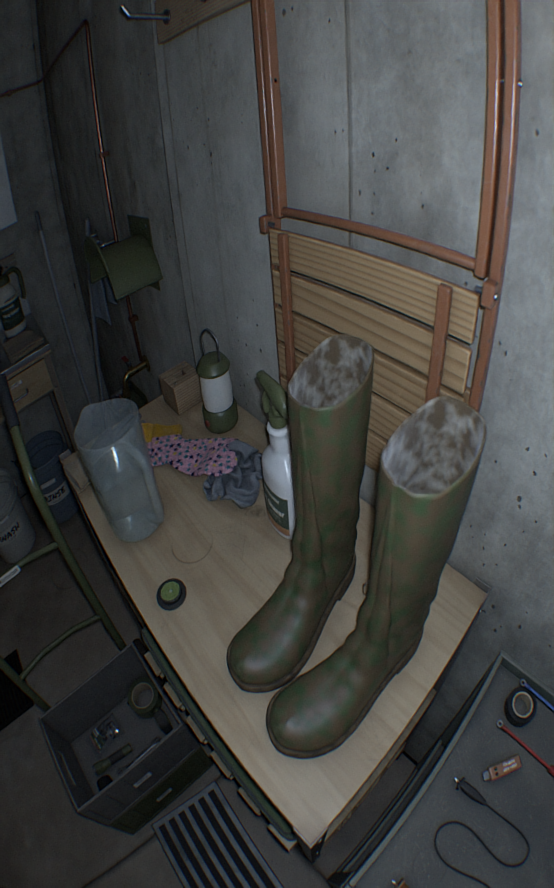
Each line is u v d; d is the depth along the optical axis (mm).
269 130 563
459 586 670
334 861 980
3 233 1625
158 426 1018
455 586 671
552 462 474
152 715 1148
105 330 1942
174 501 861
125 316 1590
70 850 948
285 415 637
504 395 501
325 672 526
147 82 808
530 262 399
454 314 460
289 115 570
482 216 388
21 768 1135
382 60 414
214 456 895
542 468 490
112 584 1793
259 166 673
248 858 850
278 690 555
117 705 1175
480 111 360
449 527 388
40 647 1537
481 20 298
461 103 372
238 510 835
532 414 476
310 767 488
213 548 771
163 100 794
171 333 1275
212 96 674
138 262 1106
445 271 498
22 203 1640
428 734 1043
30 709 1323
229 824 922
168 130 831
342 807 444
